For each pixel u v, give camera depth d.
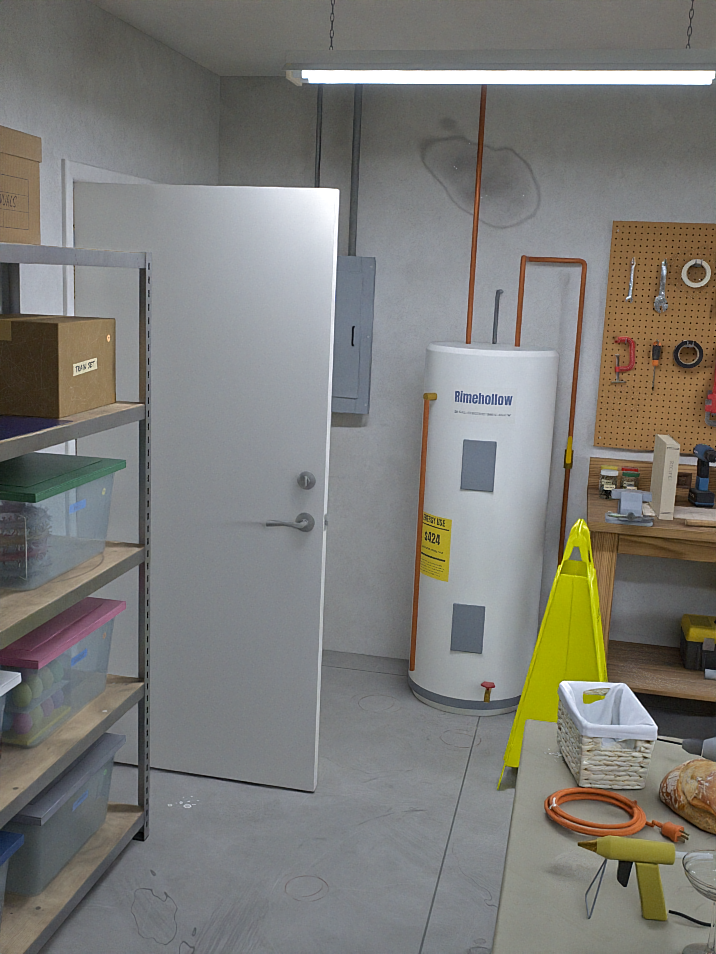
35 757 2.583
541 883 1.760
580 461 4.447
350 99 4.390
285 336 3.238
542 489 4.113
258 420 3.307
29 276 3.099
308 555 3.351
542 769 2.174
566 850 1.866
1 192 2.305
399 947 2.722
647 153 4.170
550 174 4.266
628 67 2.681
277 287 3.216
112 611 2.915
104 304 3.353
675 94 4.109
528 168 4.281
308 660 3.416
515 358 3.907
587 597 3.408
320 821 3.332
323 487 3.298
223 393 3.317
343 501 4.714
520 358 3.912
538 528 4.137
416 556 4.158
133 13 3.452
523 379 3.933
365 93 4.372
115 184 3.273
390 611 4.758
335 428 4.661
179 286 3.286
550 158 4.255
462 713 4.200
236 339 3.275
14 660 2.536
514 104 4.249
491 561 4.053
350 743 3.898
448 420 4.015
